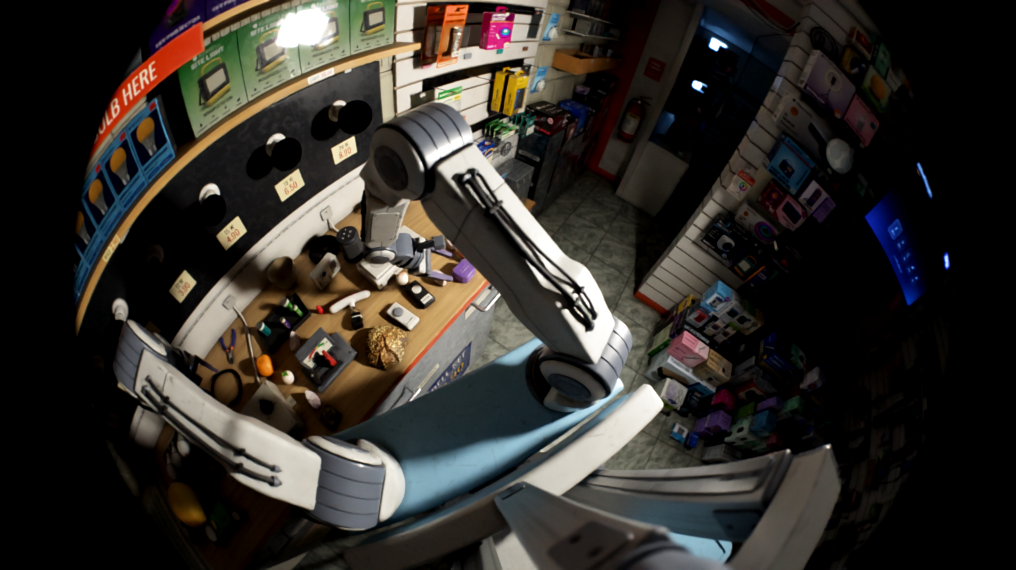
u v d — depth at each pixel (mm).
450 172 252
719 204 1224
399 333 669
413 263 577
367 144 779
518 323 1768
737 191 1039
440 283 780
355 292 735
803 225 1566
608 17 1496
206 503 219
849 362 1229
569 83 1769
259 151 452
